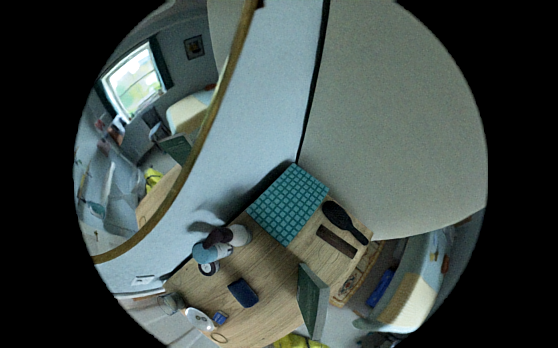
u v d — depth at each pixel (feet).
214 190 0.731
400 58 0.198
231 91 0.400
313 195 1.099
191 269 0.812
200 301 0.610
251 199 1.357
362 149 0.805
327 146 1.071
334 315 2.026
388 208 0.894
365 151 0.793
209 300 0.647
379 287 2.254
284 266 0.944
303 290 0.621
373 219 1.168
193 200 0.611
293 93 0.699
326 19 0.289
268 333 0.476
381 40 0.194
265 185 1.420
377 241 3.496
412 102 0.313
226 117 0.475
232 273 0.870
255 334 0.452
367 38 0.239
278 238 0.899
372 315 1.156
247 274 0.881
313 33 0.369
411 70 0.197
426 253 1.362
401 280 1.497
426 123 0.301
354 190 1.160
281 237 0.904
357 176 1.015
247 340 0.372
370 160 0.803
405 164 0.561
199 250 0.582
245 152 0.753
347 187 1.219
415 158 0.472
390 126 0.522
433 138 0.297
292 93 0.692
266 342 0.377
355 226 1.139
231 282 0.815
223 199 0.886
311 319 0.323
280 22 0.241
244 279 0.849
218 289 0.748
